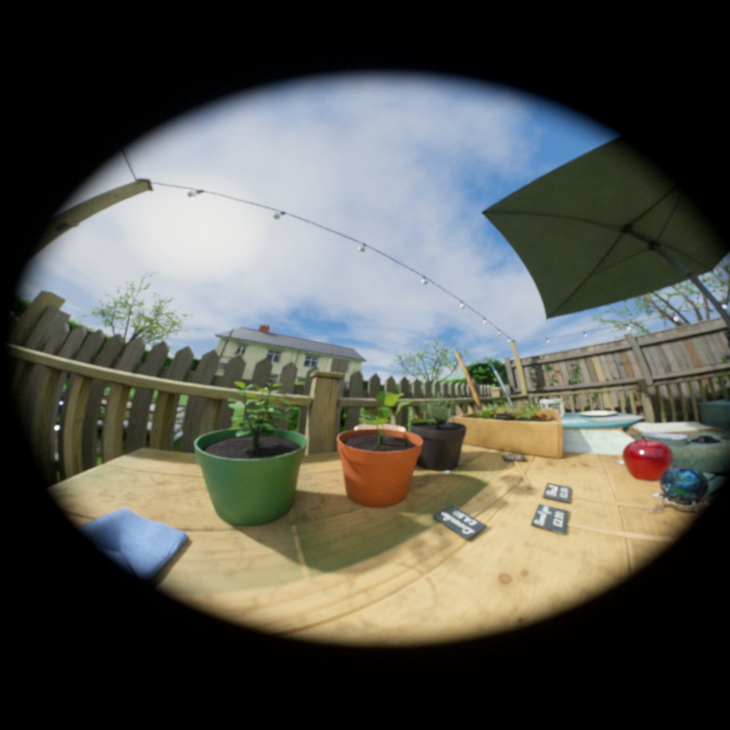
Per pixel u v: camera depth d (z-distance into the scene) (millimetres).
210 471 76
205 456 80
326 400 418
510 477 178
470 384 918
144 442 243
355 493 145
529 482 147
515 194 325
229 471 81
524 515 85
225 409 468
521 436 282
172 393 230
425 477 215
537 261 687
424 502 143
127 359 273
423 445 265
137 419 252
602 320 2766
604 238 397
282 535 68
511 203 383
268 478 99
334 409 422
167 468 102
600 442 207
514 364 2431
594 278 713
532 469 187
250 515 74
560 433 218
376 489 140
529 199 334
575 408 1484
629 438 165
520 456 245
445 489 172
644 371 808
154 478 72
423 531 89
